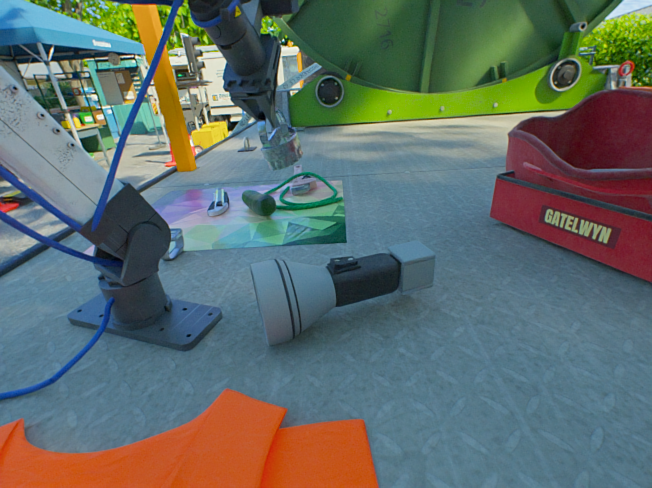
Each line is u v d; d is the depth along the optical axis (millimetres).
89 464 257
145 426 294
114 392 329
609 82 1820
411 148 1268
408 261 383
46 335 415
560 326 370
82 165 319
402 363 338
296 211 743
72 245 659
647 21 7097
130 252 357
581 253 478
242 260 557
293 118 1942
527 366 324
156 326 400
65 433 293
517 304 409
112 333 408
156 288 406
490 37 1829
